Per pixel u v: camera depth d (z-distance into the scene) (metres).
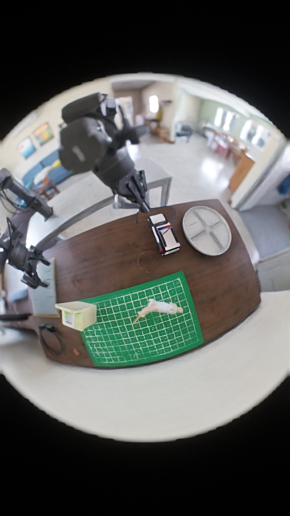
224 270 0.361
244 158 0.755
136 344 0.303
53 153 1.147
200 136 2.761
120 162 0.130
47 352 0.269
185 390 0.122
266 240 1.150
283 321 0.112
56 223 0.426
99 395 0.123
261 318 0.227
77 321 0.245
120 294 0.355
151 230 0.417
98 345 0.301
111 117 0.149
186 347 0.290
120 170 0.141
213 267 0.367
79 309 0.245
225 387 0.074
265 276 0.862
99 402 0.091
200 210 0.424
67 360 0.269
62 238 0.844
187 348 0.288
